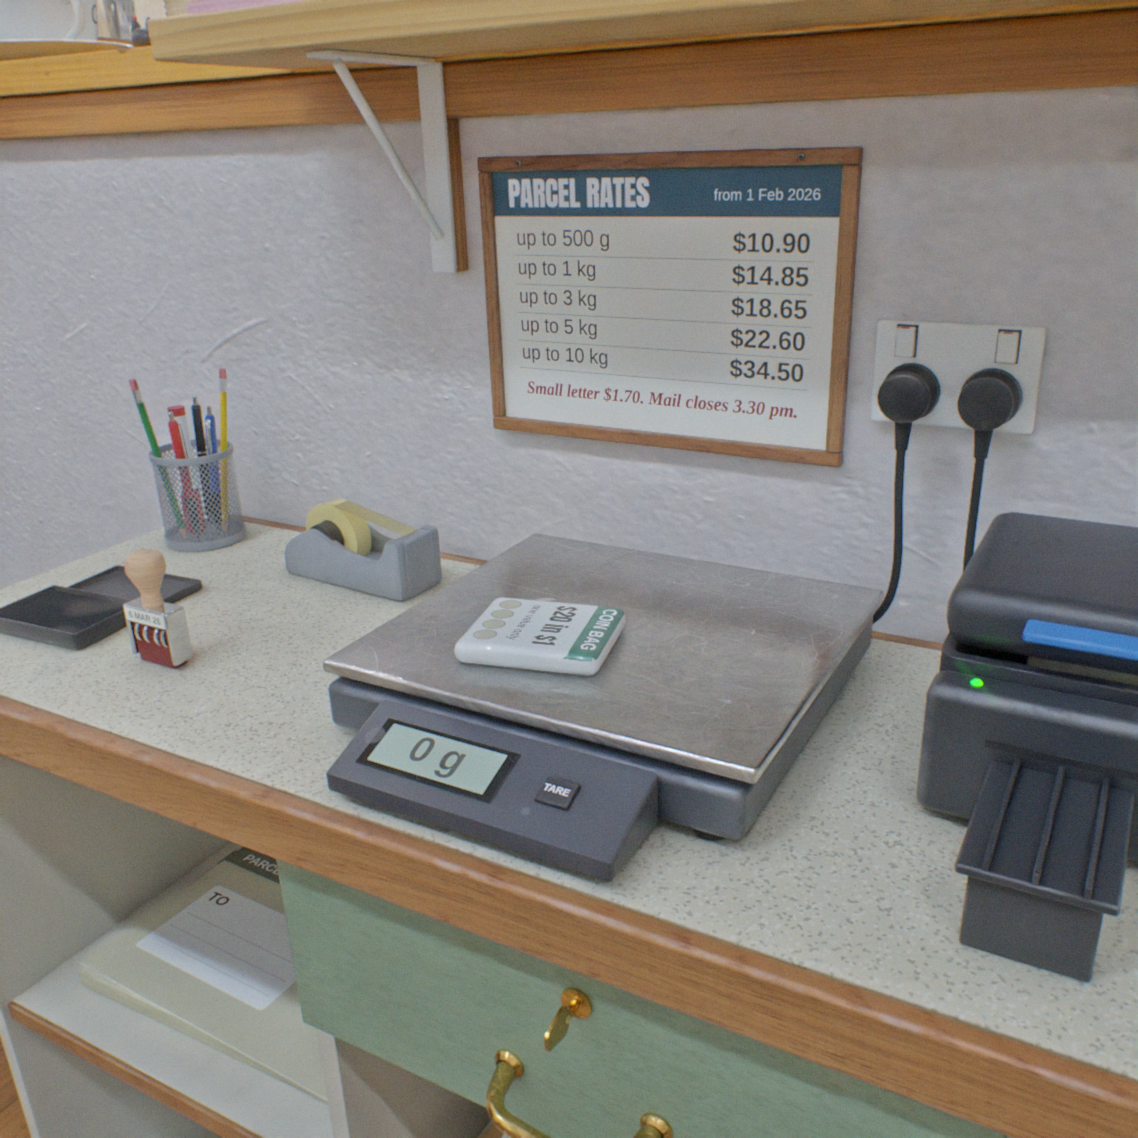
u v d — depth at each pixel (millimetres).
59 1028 1027
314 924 705
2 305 1286
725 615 764
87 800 1108
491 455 1005
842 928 539
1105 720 554
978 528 805
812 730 691
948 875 575
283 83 954
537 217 888
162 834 1205
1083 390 737
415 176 941
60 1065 1131
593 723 627
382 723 675
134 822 1167
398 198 957
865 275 782
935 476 808
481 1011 650
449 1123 951
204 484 1118
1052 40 661
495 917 591
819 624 745
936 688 593
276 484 1161
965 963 514
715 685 667
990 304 747
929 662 808
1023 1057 460
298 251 1034
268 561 1051
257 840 678
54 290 1230
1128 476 742
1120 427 734
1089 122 682
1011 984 501
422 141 925
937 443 798
